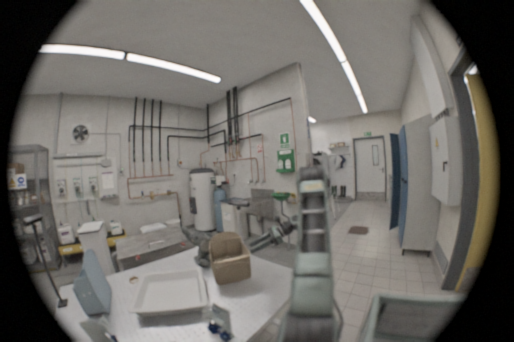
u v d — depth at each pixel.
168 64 1.834
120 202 2.505
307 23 1.341
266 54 1.969
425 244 1.369
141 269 0.816
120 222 2.471
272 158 2.614
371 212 3.599
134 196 2.720
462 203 0.754
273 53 1.947
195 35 1.453
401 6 0.753
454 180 0.832
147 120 2.911
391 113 3.965
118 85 2.049
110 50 1.226
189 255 1.061
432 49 0.785
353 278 1.482
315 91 3.213
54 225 1.484
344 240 2.460
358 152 4.952
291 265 1.989
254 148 2.859
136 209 2.733
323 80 2.698
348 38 1.487
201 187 3.280
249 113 2.882
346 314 1.015
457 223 0.808
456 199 0.815
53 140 1.549
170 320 0.473
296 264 0.341
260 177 2.812
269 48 1.833
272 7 1.141
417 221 1.476
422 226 1.422
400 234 1.768
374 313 0.236
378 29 1.197
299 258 0.346
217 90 3.011
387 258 1.653
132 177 2.705
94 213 2.115
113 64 1.516
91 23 0.759
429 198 1.372
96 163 2.158
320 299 0.266
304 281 0.299
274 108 2.510
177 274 0.761
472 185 0.671
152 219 2.963
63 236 1.433
